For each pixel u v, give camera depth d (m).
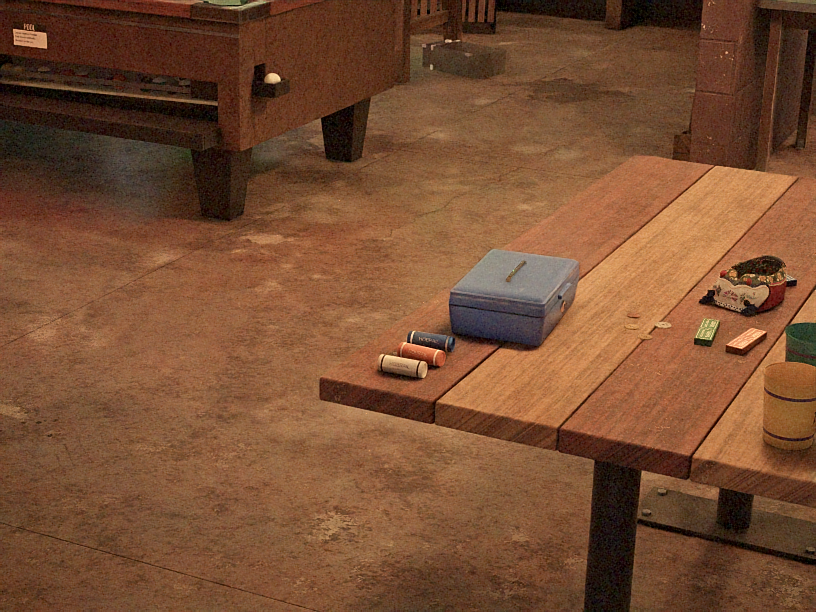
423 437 4.102
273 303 5.016
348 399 2.483
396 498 3.775
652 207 3.427
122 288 5.112
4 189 6.141
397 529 3.630
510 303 2.627
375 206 6.050
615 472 2.638
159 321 4.841
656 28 9.815
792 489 2.204
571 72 8.496
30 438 4.037
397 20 8.008
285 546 3.542
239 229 5.735
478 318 2.655
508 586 3.402
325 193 6.200
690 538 3.624
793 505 3.792
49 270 5.260
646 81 8.327
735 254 3.133
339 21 6.095
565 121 7.435
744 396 2.464
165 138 5.559
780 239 3.233
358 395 2.473
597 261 3.070
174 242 5.574
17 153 6.648
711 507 3.746
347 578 3.417
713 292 2.850
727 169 3.741
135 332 4.750
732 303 2.822
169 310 4.933
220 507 3.710
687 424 2.359
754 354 2.632
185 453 3.977
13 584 3.358
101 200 6.034
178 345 4.660
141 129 5.592
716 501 3.775
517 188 6.336
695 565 3.508
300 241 5.620
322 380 2.494
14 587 3.347
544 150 6.915
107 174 6.379
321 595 3.347
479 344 2.643
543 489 3.839
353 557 3.503
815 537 3.619
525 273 2.736
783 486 2.209
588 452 2.326
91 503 3.712
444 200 6.150
